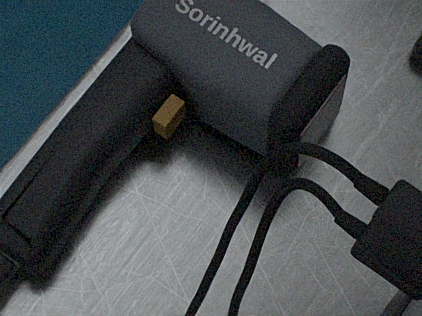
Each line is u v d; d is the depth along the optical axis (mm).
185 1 568
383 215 369
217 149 608
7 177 595
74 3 1466
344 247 595
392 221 369
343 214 407
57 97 1422
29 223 549
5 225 550
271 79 555
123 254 586
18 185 557
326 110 567
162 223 593
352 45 634
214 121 589
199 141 609
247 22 564
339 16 639
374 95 625
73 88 614
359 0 643
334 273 590
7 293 575
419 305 398
